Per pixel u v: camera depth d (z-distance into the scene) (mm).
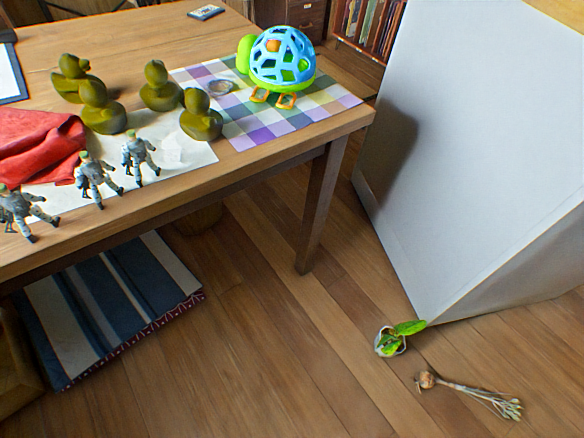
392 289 1211
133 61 735
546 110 607
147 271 1061
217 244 1292
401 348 986
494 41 692
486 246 796
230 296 1158
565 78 567
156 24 862
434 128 918
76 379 934
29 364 935
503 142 707
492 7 685
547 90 599
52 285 1014
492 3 683
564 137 583
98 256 1087
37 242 429
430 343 1093
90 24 840
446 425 947
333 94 689
